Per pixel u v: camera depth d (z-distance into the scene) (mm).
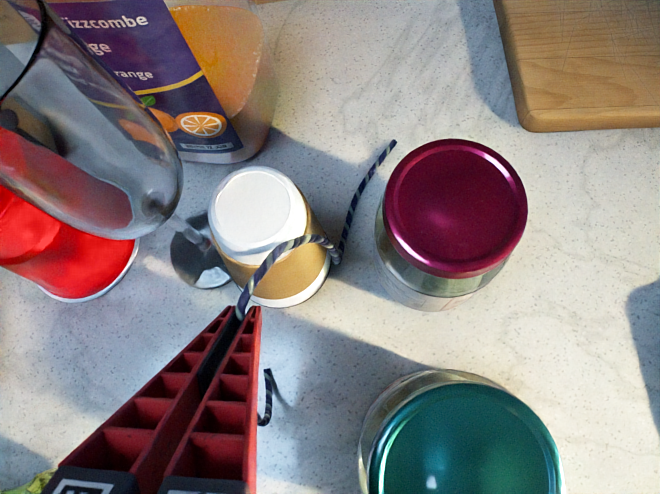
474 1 361
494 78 340
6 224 231
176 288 320
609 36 316
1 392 311
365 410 286
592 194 308
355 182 328
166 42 209
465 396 182
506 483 171
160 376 147
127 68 229
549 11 326
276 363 299
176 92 247
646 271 291
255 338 172
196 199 336
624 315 285
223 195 214
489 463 174
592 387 275
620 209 303
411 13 363
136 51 214
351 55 357
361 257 313
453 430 179
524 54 318
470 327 293
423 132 333
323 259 272
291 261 228
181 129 288
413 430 180
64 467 105
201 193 337
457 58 347
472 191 204
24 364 315
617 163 312
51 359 314
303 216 219
